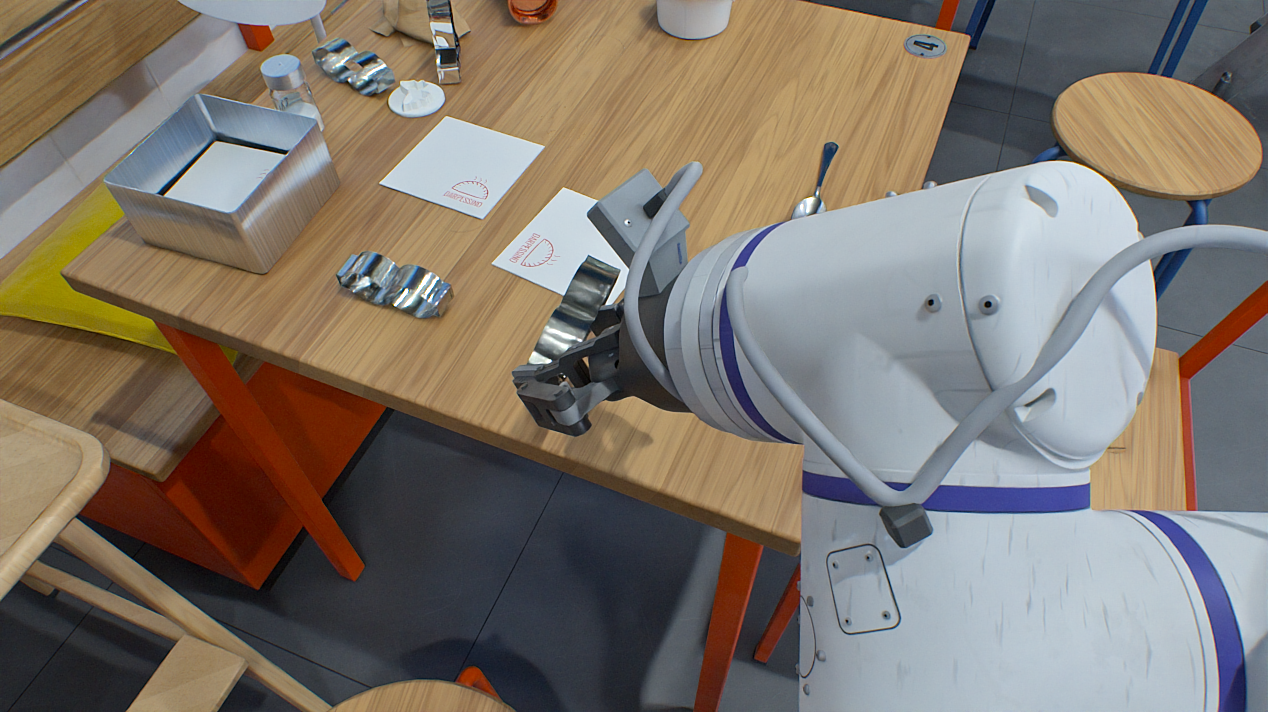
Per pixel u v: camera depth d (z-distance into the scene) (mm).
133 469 981
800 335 304
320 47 895
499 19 993
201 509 1088
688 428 646
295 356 693
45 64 1099
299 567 1373
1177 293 1707
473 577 1359
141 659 1286
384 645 1294
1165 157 1273
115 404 1021
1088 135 1306
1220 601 267
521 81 918
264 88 1406
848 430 285
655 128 866
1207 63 2182
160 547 1302
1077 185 259
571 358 468
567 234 771
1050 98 2101
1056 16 2323
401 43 965
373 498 1448
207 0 1034
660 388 409
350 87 915
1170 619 265
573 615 1319
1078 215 258
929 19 2321
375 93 908
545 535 1402
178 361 1060
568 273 742
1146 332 284
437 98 894
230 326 713
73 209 1232
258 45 1460
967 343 250
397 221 788
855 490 281
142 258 762
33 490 592
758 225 779
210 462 1077
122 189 712
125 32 1192
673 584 1348
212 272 751
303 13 1091
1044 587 264
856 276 285
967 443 253
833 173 821
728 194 805
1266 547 280
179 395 1028
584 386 446
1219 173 1250
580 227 777
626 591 1342
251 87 1409
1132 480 931
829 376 294
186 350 859
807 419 281
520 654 1284
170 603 915
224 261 749
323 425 1295
